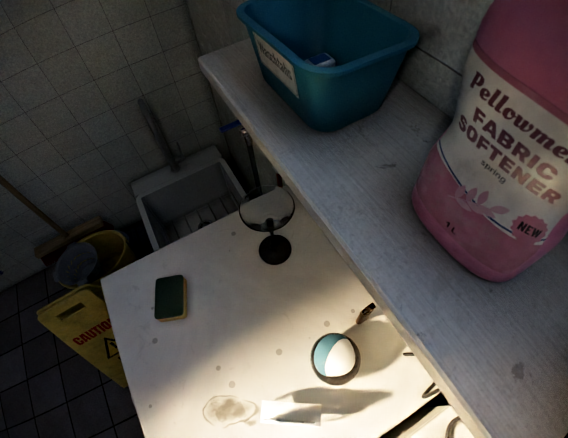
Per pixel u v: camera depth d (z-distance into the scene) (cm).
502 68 14.4
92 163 145.1
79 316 105.1
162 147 126.1
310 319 67.0
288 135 34.6
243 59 43.9
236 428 56.7
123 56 118.1
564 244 24.7
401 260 25.5
